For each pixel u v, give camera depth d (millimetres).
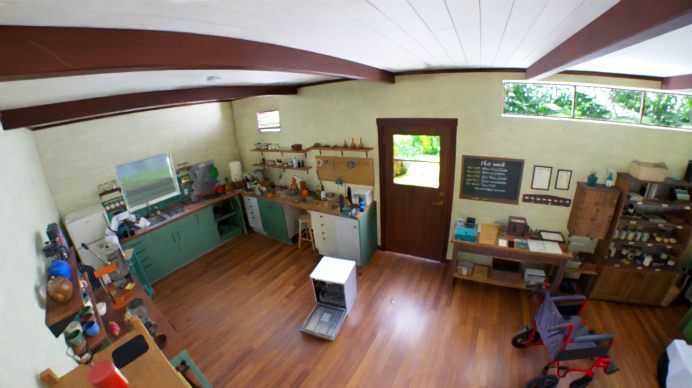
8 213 704
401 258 3641
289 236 4144
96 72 576
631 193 1763
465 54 1741
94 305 1066
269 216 4214
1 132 857
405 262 3533
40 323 591
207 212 3929
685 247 1410
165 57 754
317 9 828
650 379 1064
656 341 1319
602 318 1814
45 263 992
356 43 1419
